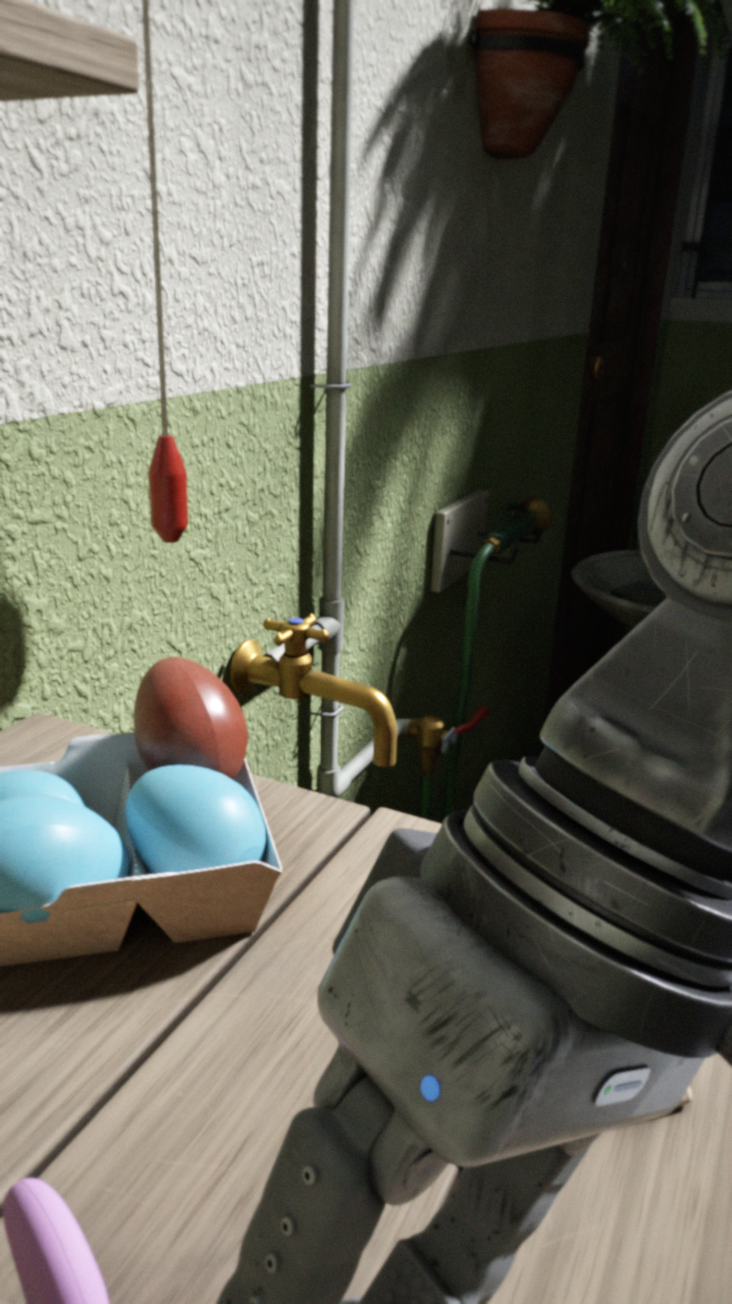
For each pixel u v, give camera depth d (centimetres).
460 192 121.9
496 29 115.3
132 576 76.7
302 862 51.3
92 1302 24.9
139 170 68.4
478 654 169.2
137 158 68.0
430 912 17.8
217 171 76.5
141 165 68.5
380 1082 17.3
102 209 65.9
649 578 192.3
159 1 67.0
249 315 84.5
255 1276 18.1
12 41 35.3
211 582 87.2
